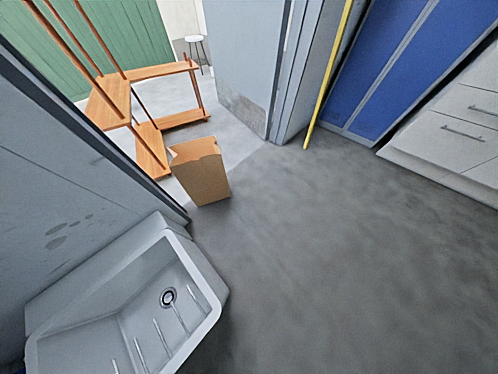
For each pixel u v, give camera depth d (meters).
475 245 0.771
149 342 0.574
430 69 0.780
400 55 0.825
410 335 0.582
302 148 1.266
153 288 0.680
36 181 0.297
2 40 0.220
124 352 0.545
